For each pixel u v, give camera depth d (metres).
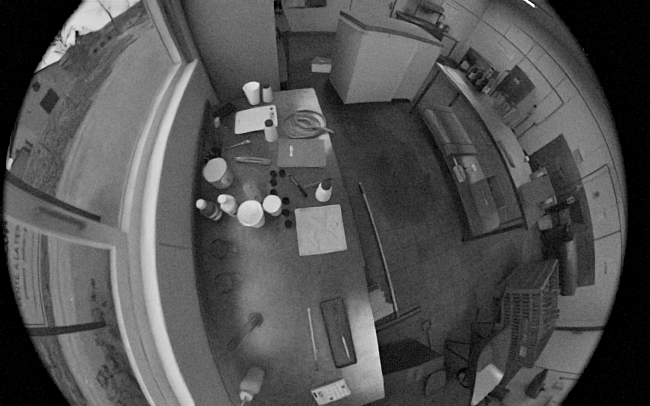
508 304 1.239
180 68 0.520
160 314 0.294
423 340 1.336
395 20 1.252
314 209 0.711
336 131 1.930
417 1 1.699
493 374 0.757
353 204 1.692
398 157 1.896
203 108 0.771
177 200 0.530
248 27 0.575
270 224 0.685
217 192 0.706
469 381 0.807
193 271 0.551
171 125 0.452
